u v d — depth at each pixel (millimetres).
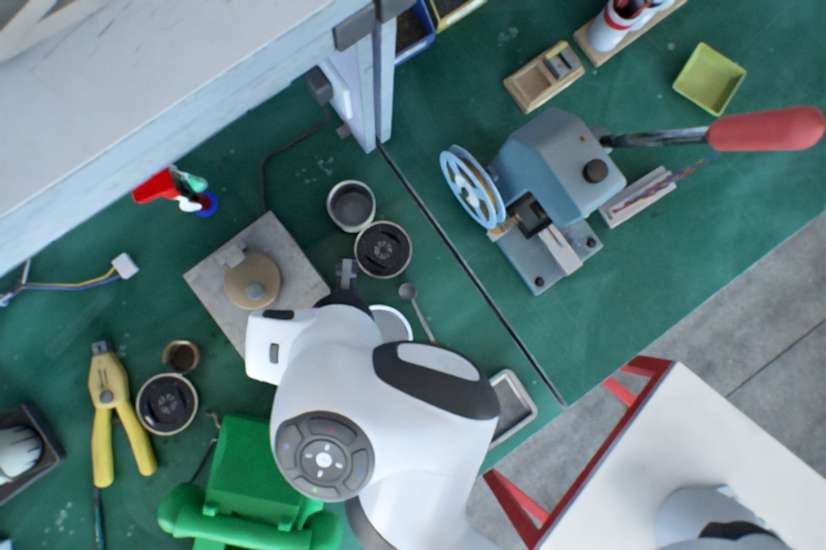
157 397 725
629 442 856
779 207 799
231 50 378
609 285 779
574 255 748
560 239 743
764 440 864
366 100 595
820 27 827
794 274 1596
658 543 837
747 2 827
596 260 782
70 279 751
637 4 733
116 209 762
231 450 663
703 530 758
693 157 801
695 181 798
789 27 825
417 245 774
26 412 730
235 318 670
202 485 733
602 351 770
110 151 370
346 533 735
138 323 749
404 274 770
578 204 547
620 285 780
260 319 469
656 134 494
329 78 625
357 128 720
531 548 857
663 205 793
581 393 764
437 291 769
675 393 866
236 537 593
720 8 824
